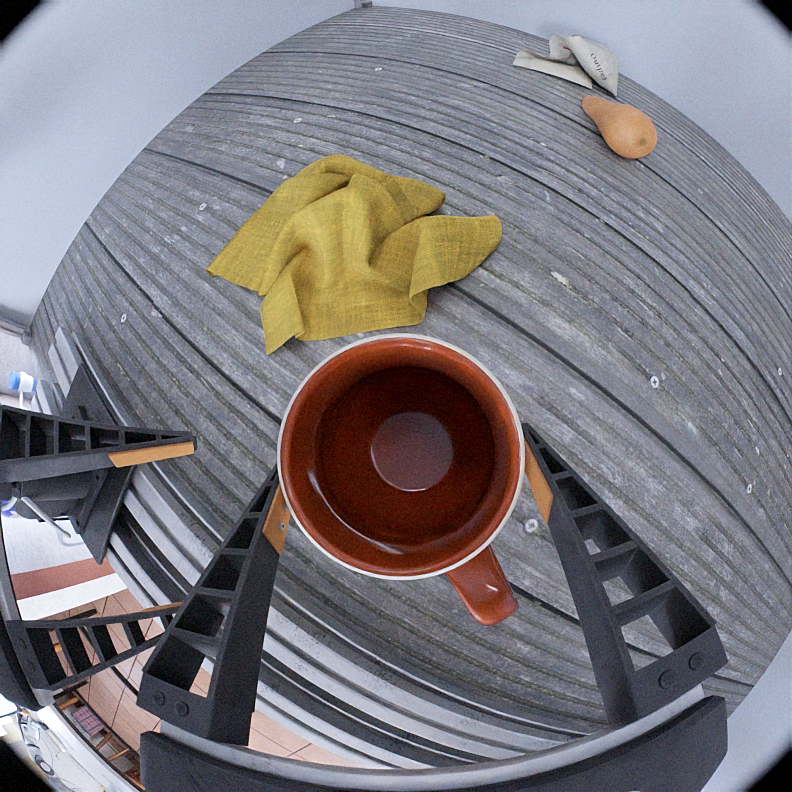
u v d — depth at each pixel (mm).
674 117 268
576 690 181
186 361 254
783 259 219
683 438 209
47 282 307
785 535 168
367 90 296
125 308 273
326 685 166
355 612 212
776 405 198
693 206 241
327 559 220
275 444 236
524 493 217
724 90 153
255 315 254
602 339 228
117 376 261
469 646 201
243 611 71
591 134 263
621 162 254
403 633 207
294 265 228
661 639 179
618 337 227
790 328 206
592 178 252
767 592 158
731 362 213
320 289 239
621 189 249
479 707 174
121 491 193
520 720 167
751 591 166
